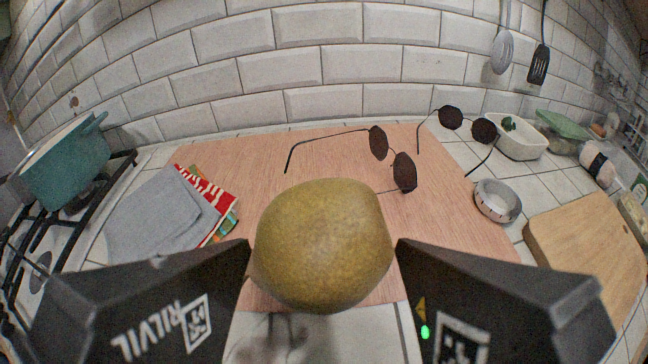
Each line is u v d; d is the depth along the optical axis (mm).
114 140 402
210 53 315
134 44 272
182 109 380
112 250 198
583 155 237
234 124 412
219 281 72
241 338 142
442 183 263
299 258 85
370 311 156
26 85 208
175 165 302
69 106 311
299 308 90
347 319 153
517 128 341
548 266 131
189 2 248
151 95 348
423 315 67
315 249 85
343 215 91
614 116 266
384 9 281
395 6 277
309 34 310
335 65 347
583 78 288
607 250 98
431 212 229
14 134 286
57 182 187
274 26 299
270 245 94
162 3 237
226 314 73
